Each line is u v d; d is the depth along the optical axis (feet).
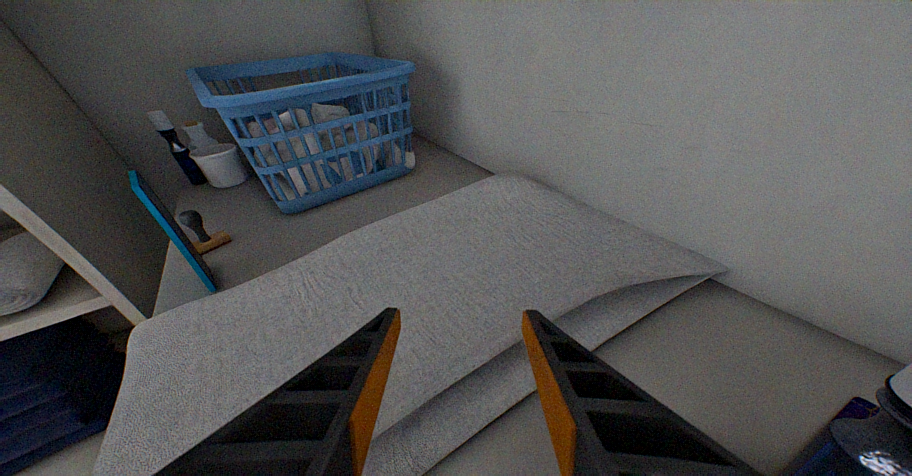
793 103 1.010
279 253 1.782
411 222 1.643
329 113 2.698
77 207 2.029
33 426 2.376
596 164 1.595
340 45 3.281
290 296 1.390
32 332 2.549
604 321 1.170
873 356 1.069
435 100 2.726
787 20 0.975
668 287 1.275
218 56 2.887
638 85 1.316
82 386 2.563
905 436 0.587
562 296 1.088
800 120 1.010
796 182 1.059
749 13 1.024
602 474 0.188
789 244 1.124
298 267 1.475
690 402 0.974
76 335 2.681
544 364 0.287
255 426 0.236
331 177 2.126
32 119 2.088
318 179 2.085
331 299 1.354
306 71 3.227
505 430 0.944
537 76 1.718
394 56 3.104
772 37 1.003
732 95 1.102
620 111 1.408
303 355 1.144
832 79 0.949
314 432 0.250
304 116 2.684
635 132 1.385
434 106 2.777
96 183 2.329
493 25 1.868
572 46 1.497
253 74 2.885
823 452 0.678
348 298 1.347
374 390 0.279
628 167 1.463
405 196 2.192
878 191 0.958
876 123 0.923
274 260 1.734
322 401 0.242
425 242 1.616
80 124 2.538
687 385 1.011
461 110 2.441
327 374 0.287
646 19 1.228
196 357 1.186
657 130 1.313
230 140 3.162
